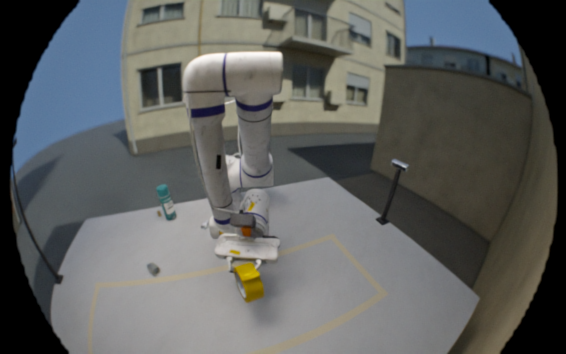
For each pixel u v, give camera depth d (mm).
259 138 622
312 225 910
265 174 874
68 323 184
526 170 816
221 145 517
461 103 1787
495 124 1334
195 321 439
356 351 366
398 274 608
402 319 432
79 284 384
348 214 995
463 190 2034
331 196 1172
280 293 568
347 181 3345
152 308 440
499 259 750
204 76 369
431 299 470
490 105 1328
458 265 1399
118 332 307
